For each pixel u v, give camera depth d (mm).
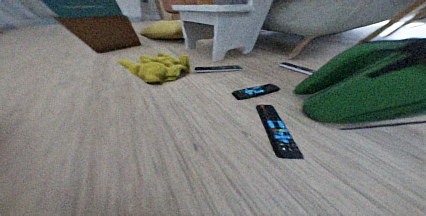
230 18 391
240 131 244
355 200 158
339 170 186
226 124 258
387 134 237
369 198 159
